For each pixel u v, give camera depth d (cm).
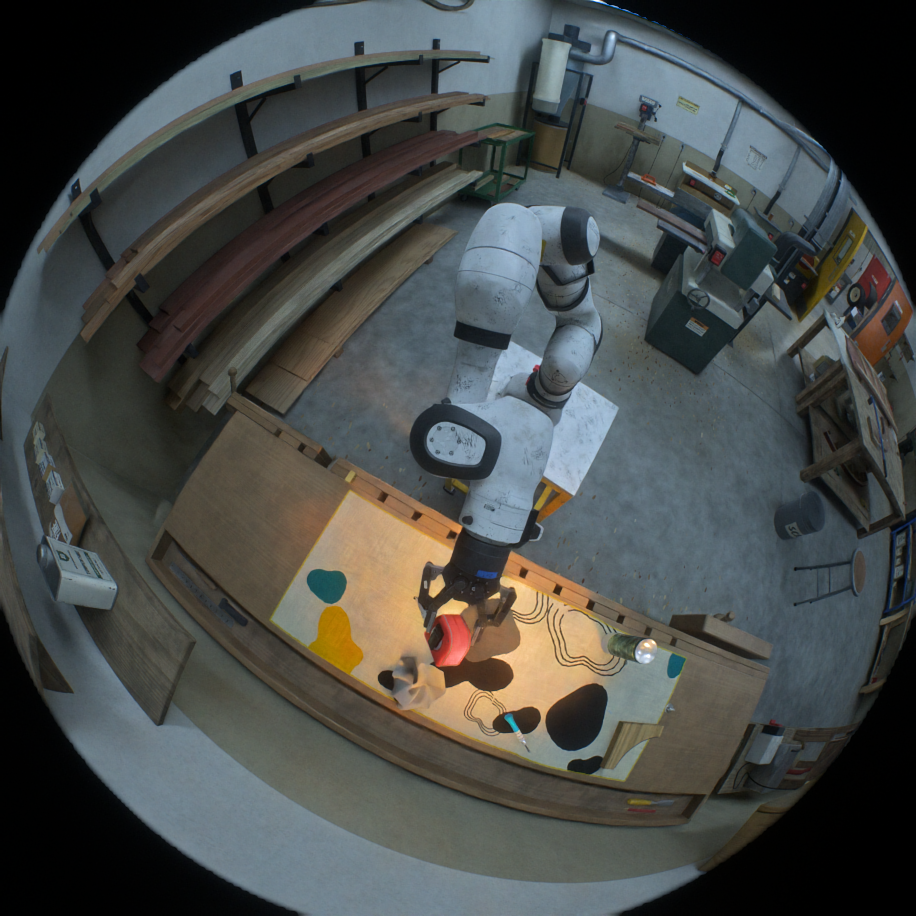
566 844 45.5
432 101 136.4
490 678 75.1
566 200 322.8
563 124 291.7
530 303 240.9
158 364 97.4
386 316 228.4
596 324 73.7
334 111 121.1
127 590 37.8
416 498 181.3
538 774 68.6
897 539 162.8
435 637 46.2
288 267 167.7
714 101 154.1
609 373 220.4
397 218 193.1
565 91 238.2
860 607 151.9
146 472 145.1
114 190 50.5
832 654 138.6
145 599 37.9
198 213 77.3
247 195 119.9
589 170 365.9
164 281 107.2
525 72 222.6
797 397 231.3
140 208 70.8
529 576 85.6
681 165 280.9
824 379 190.4
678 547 176.9
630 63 171.0
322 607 79.4
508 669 76.1
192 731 35.8
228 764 34.3
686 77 143.3
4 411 33.3
